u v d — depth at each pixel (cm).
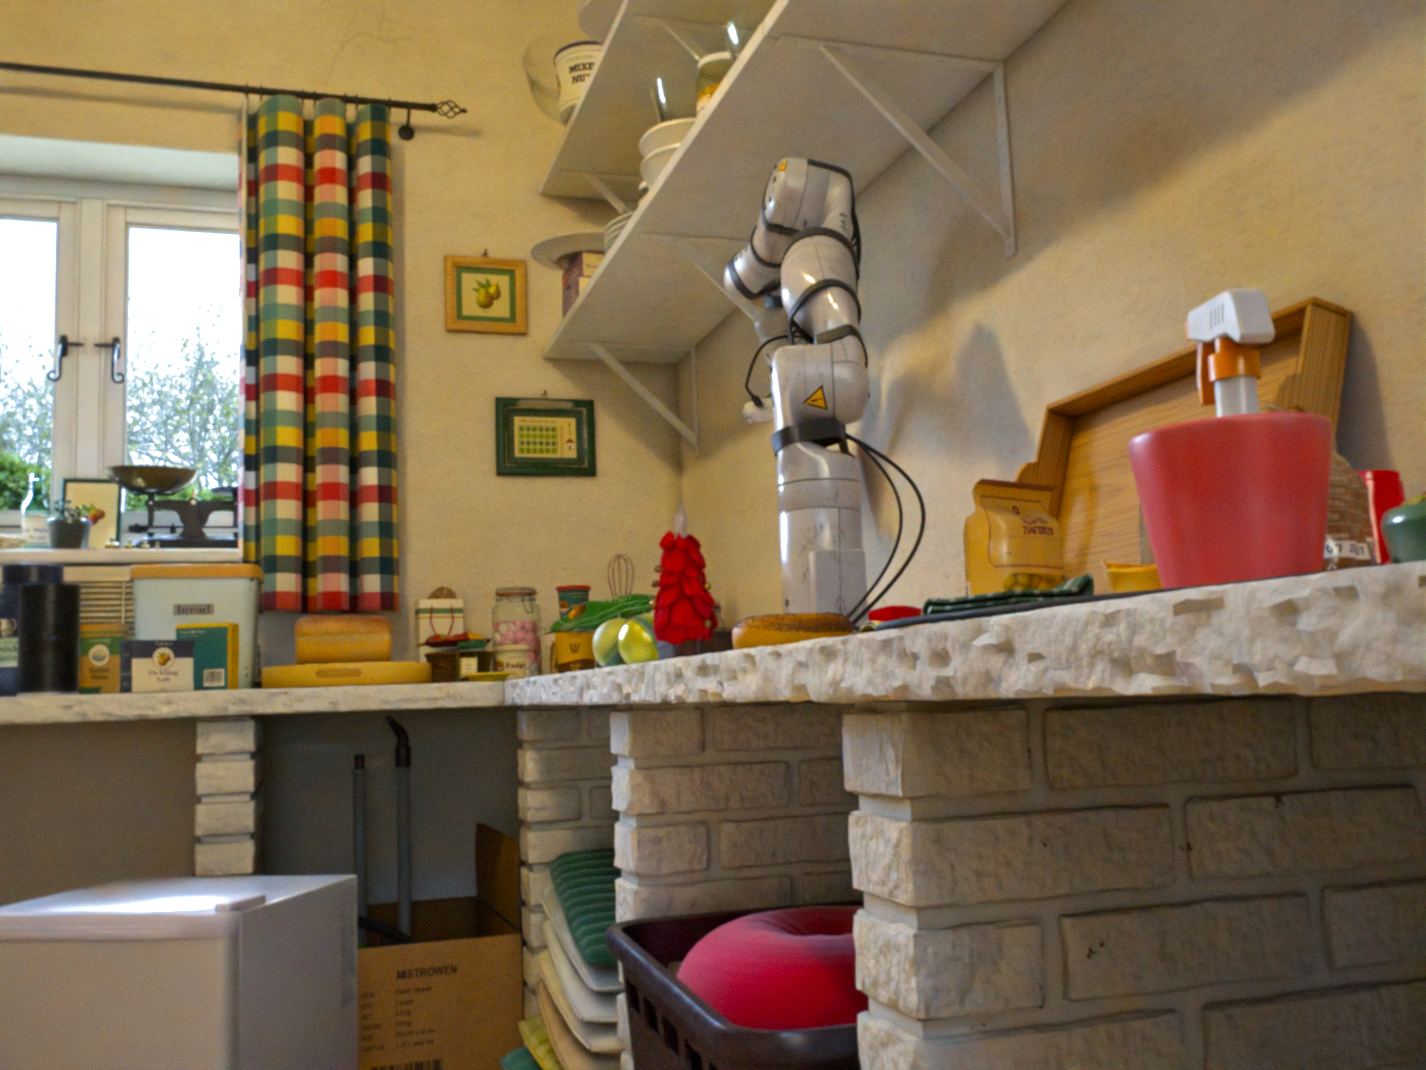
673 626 150.1
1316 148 123.4
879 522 216.9
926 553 200.6
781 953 127.5
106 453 315.0
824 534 140.1
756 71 178.3
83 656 264.4
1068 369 163.4
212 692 234.2
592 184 316.7
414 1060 237.5
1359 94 118.3
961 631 74.1
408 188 319.3
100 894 192.3
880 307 216.4
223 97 308.7
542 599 317.2
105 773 284.1
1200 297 139.3
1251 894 96.4
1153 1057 91.4
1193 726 95.6
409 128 320.7
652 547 327.0
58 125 297.0
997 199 180.0
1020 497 137.0
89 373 314.7
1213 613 54.1
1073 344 162.3
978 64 177.8
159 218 325.0
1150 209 147.5
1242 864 95.4
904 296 207.8
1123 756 93.4
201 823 233.9
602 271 259.9
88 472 312.0
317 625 266.7
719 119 192.8
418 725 304.9
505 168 327.3
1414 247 112.5
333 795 297.5
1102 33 156.3
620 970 167.2
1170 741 94.9
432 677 286.1
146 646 235.8
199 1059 165.4
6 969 170.8
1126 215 151.8
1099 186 156.9
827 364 142.2
